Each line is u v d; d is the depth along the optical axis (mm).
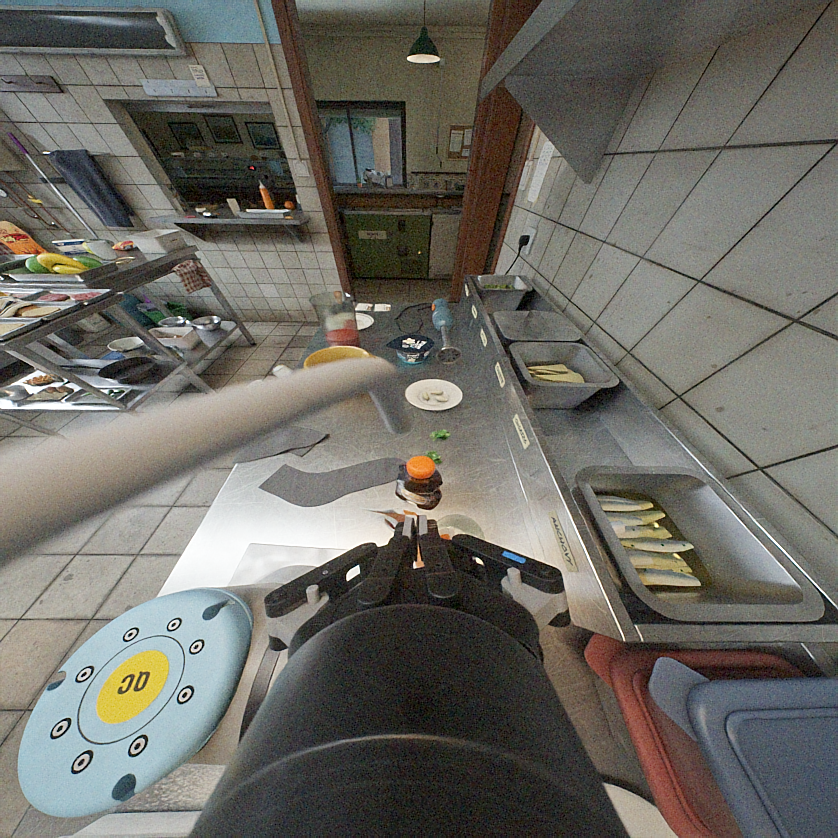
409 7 3291
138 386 1286
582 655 280
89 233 1982
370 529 374
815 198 258
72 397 1206
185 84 1369
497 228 1943
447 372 660
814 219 258
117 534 1135
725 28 297
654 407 397
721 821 170
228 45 1269
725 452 329
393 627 61
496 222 1910
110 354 1613
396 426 51
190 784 219
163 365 1421
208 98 1412
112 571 1032
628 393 433
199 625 141
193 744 115
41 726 115
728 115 331
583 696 258
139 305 2303
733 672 220
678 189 393
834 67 247
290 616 104
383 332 813
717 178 342
